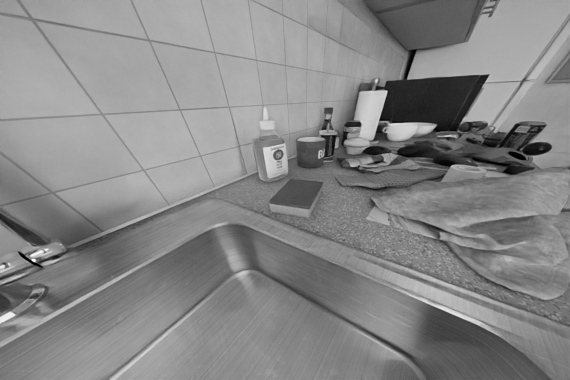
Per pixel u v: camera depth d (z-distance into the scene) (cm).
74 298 18.4
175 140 30.4
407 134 74.3
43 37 17.5
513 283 17.8
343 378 22.9
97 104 21.9
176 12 24.3
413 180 38.3
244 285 34.8
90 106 21.6
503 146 56.9
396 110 97.7
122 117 24.1
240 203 35.0
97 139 23.1
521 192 24.4
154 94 25.8
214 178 39.6
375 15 69.5
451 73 126.2
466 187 28.7
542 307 16.6
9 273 16.0
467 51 116.7
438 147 62.4
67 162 21.8
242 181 44.6
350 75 71.5
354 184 39.0
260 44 35.8
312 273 26.0
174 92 27.6
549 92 155.0
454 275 19.7
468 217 23.1
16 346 15.8
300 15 40.7
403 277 19.5
